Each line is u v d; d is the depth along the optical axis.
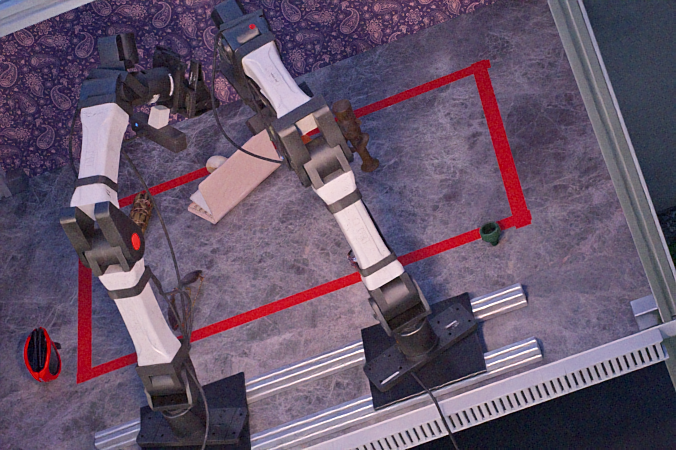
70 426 3.361
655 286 2.964
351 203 2.991
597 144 3.402
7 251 3.832
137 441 3.196
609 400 3.755
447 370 3.064
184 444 3.159
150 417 3.231
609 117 2.750
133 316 3.038
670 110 4.271
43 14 2.543
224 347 3.366
